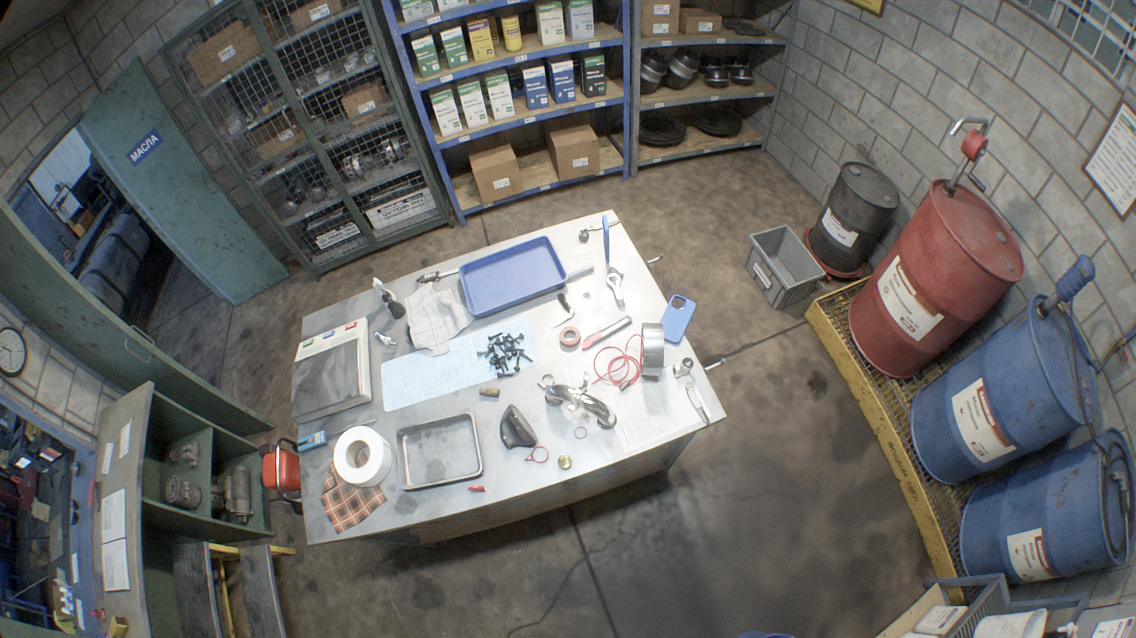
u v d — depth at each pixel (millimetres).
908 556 1290
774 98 2416
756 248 2032
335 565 1478
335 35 1551
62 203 1707
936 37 1039
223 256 2044
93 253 1811
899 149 1641
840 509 1489
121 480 739
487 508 1442
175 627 807
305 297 2386
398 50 1468
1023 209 980
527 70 1880
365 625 1326
